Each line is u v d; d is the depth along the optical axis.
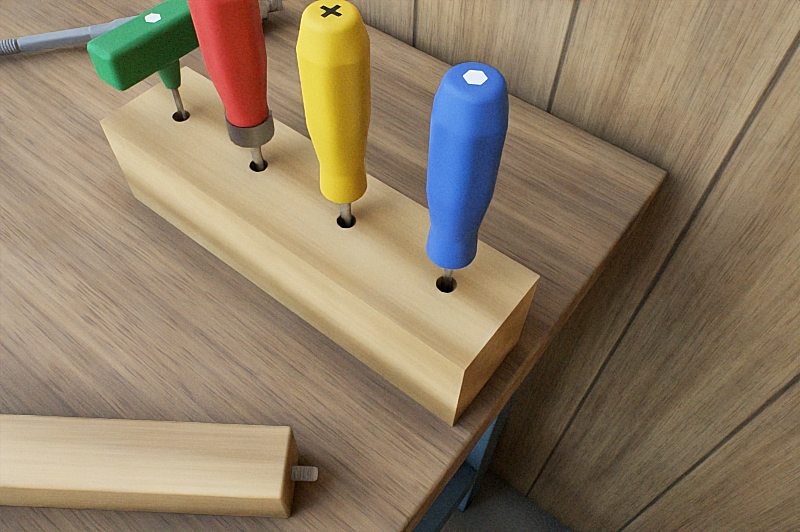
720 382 0.624
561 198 0.466
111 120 0.403
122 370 0.381
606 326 0.678
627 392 0.732
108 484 0.307
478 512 1.115
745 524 0.755
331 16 0.257
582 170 0.483
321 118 0.286
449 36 0.555
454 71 0.239
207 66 0.320
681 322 0.604
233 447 0.318
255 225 0.356
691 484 0.772
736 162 0.463
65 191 0.461
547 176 0.478
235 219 0.366
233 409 0.368
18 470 0.310
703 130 0.462
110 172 0.473
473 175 0.256
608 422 0.799
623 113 0.495
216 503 0.315
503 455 1.072
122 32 0.346
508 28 0.511
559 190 0.470
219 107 0.412
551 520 1.109
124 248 0.433
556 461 0.962
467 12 0.526
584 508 1.007
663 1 0.421
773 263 0.498
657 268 0.578
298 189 0.372
